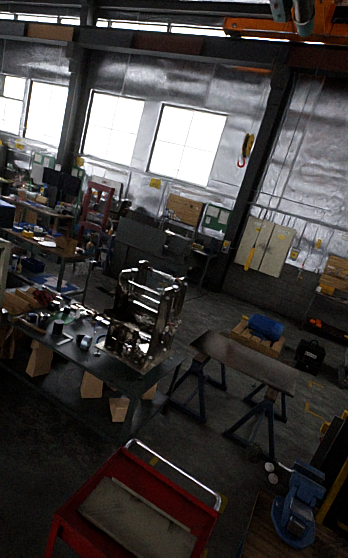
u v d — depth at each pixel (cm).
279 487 256.0
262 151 682.4
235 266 778.7
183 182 814.7
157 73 802.7
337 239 674.7
